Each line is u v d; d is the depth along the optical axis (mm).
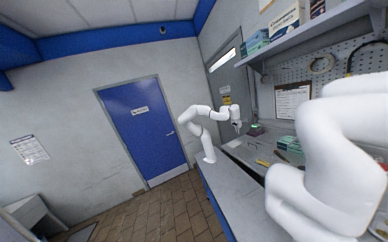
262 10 692
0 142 1069
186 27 1524
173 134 1788
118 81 1374
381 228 268
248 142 880
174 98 1675
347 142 135
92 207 1561
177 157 1899
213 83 1669
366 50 385
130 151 1602
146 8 1144
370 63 389
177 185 1745
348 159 127
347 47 430
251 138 1001
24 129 1131
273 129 943
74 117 1284
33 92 1101
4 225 525
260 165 655
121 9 1063
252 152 799
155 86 1544
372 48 370
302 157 613
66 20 970
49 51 1082
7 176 1142
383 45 344
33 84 1088
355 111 136
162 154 1790
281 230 387
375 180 115
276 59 737
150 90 1532
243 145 920
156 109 1614
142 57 1413
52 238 1387
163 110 1653
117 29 1257
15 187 1188
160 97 1599
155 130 1671
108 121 1425
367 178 118
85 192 1489
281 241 359
